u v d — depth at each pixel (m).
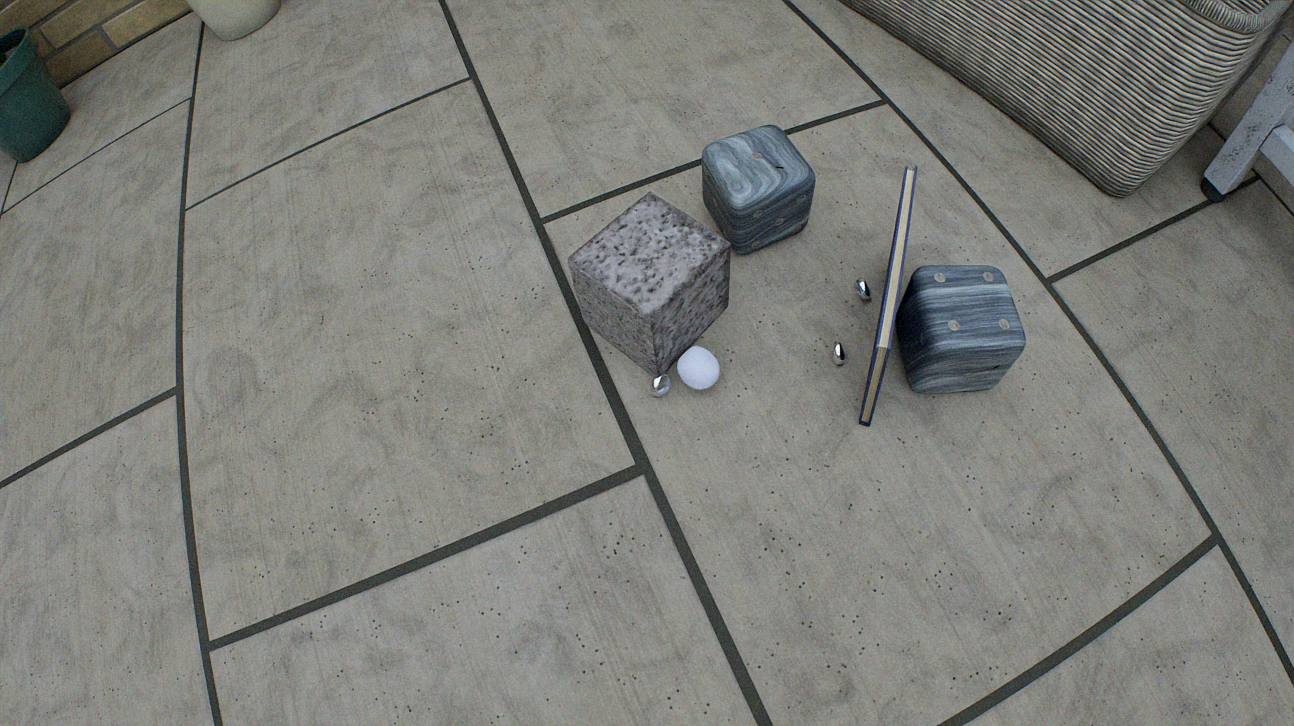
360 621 0.539
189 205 0.811
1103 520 0.518
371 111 0.847
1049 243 0.655
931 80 0.782
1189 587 0.481
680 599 0.529
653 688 0.499
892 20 0.803
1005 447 0.559
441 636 0.529
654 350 0.571
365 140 0.817
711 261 0.557
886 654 0.493
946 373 0.542
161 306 0.731
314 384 0.653
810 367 0.612
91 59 1.059
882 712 0.474
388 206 0.756
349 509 0.589
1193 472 0.526
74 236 0.823
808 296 0.647
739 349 0.627
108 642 0.540
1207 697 0.436
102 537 0.593
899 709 0.473
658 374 0.599
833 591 0.521
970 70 0.744
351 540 0.575
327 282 0.713
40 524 0.606
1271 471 0.514
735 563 0.539
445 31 0.919
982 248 0.657
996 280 0.533
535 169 0.759
